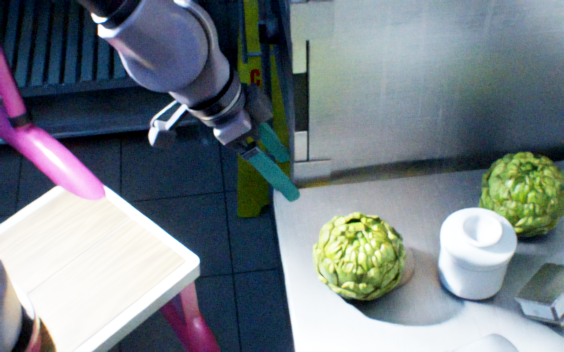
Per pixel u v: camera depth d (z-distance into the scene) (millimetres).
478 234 1225
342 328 1230
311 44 1231
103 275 1146
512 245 1211
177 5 929
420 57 1273
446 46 1264
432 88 1319
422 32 1240
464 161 1443
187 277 1154
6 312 988
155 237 1188
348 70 1273
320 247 1231
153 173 2662
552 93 1358
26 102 2722
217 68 965
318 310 1252
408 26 1230
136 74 944
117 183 2636
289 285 1283
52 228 1202
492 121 1385
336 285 1223
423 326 1230
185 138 2762
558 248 1320
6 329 996
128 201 2586
